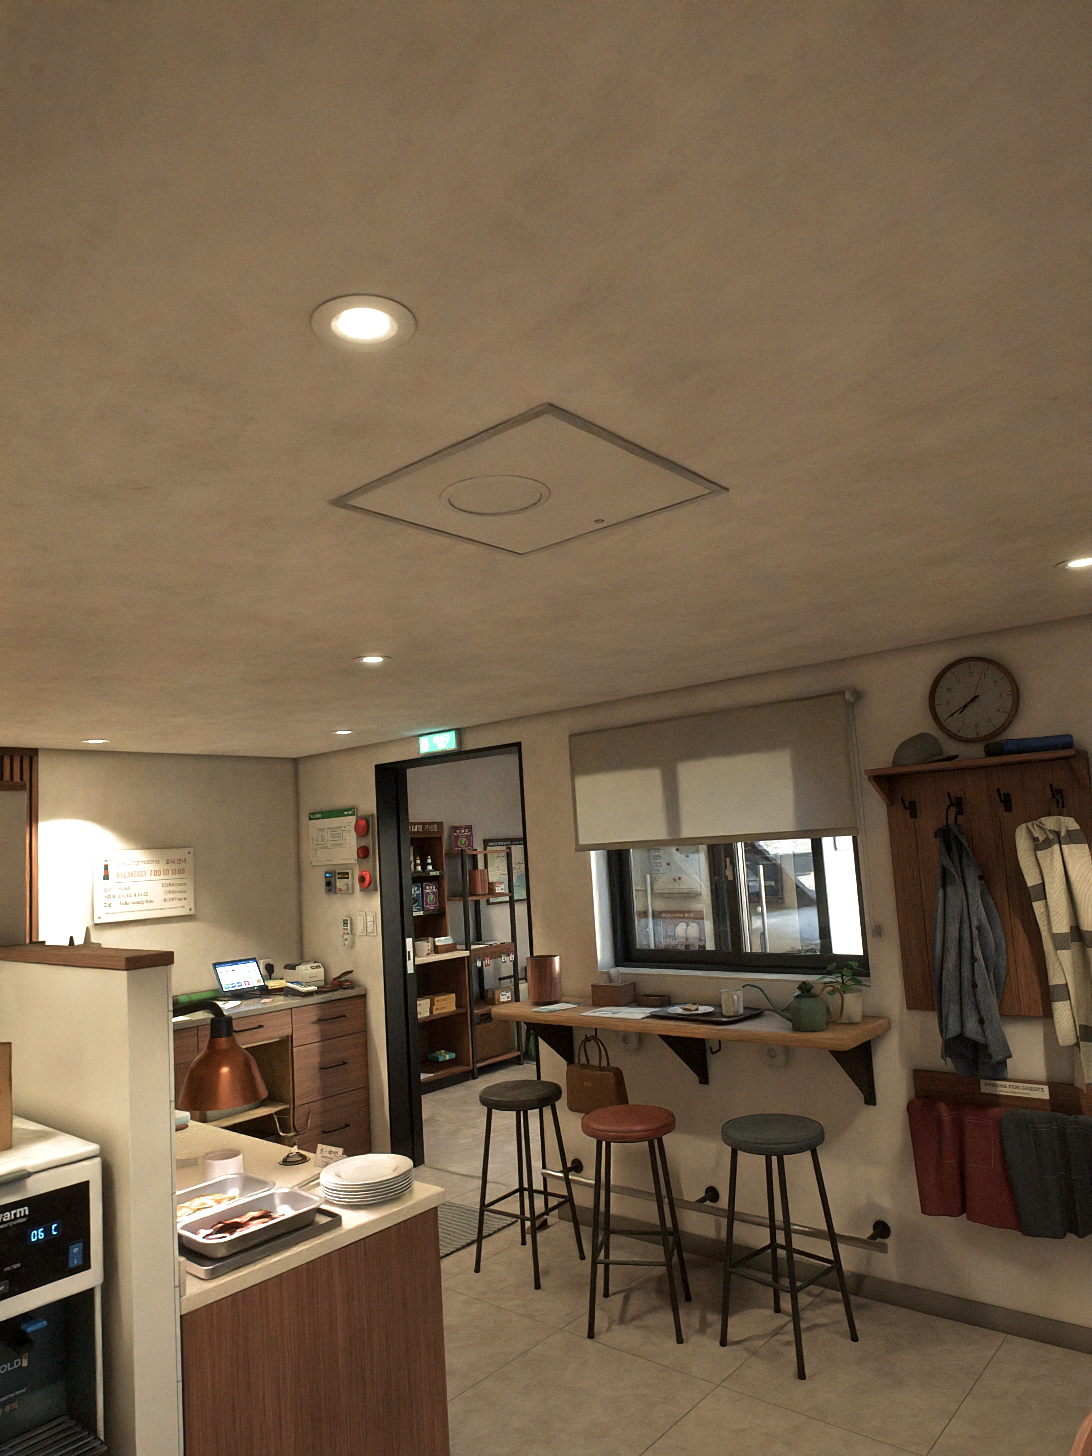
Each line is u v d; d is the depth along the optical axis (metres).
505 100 0.772
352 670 3.078
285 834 5.415
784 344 1.189
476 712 4.165
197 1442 1.568
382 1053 4.916
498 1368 2.935
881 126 0.824
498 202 0.895
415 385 1.238
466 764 7.639
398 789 5.131
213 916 5.019
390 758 4.987
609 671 3.374
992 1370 2.744
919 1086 3.142
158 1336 1.543
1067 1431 2.439
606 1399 2.732
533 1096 3.610
